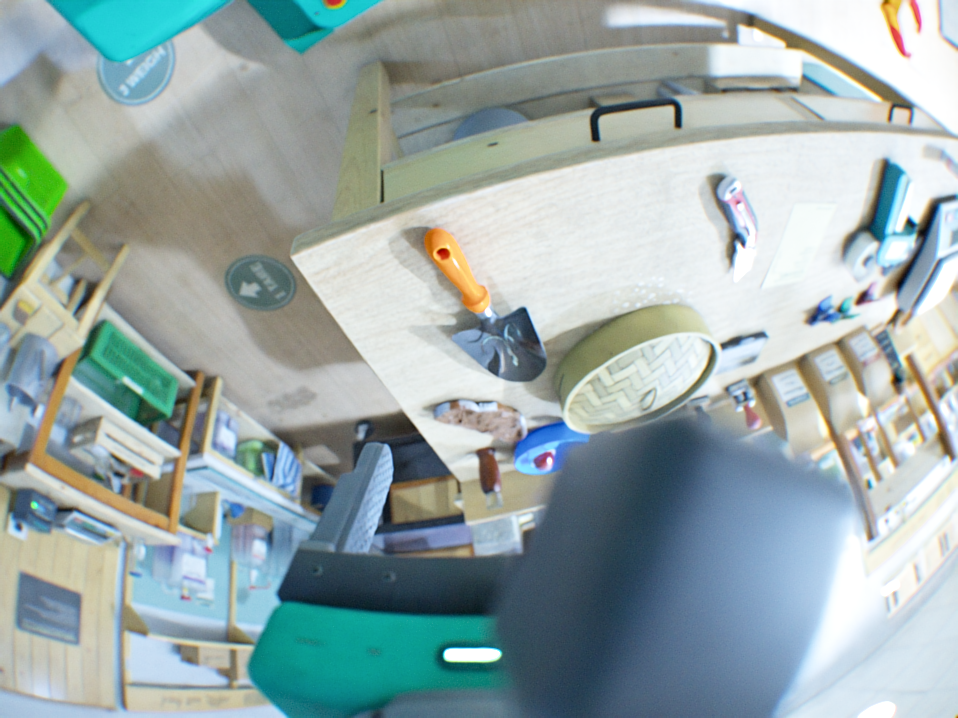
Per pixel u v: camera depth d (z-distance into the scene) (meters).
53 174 0.884
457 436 0.671
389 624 0.083
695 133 0.296
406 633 0.080
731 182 0.302
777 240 0.378
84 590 1.121
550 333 0.485
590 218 0.356
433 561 0.103
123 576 1.369
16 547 0.872
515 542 0.820
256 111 0.969
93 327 1.384
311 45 0.776
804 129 0.259
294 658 0.073
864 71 0.377
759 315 0.497
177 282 1.411
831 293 0.468
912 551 1.324
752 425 0.598
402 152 0.943
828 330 0.560
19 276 0.986
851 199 0.313
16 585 0.791
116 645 1.139
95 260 1.072
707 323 0.500
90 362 1.522
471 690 0.061
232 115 0.962
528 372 0.540
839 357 0.570
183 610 1.624
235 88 0.898
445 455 0.726
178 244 1.278
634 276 0.419
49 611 0.887
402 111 0.839
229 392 2.017
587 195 0.335
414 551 2.336
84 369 1.538
